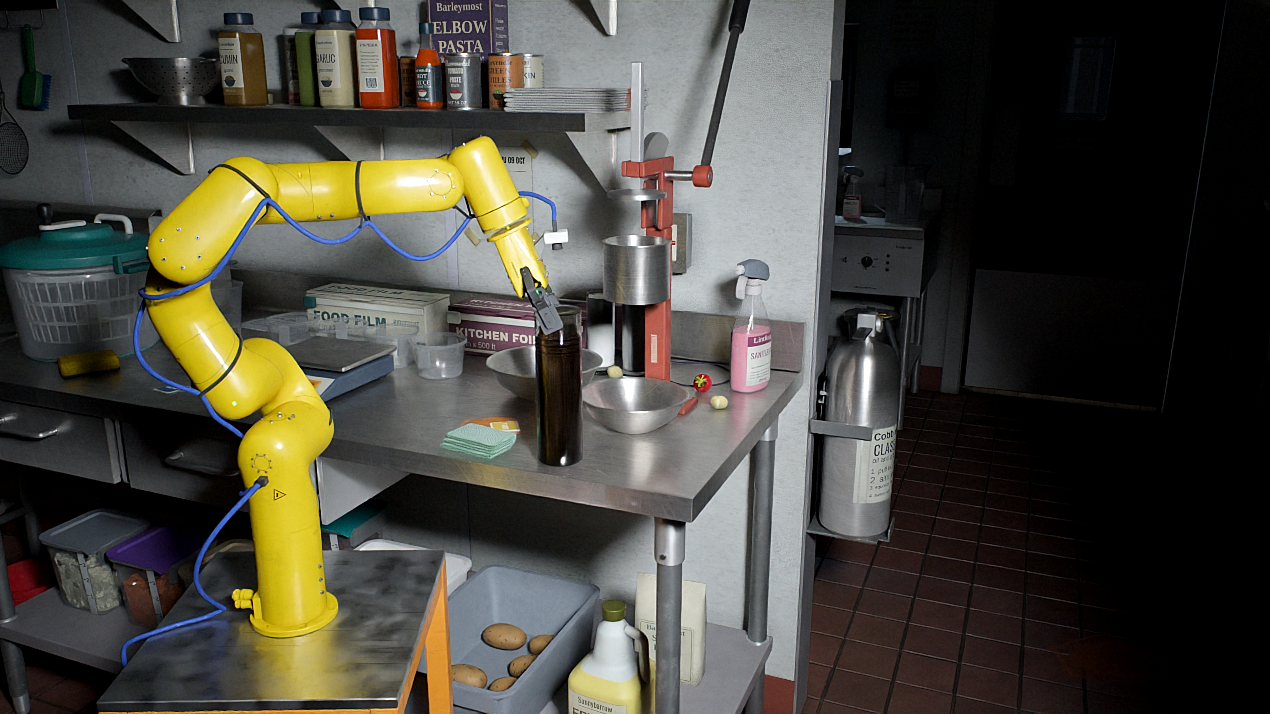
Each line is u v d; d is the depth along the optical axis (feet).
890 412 6.903
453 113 6.470
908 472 12.761
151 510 8.167
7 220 9.594
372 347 6.703
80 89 9.034
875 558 10.479
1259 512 11.616
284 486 4.497
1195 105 13.813
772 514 7.375
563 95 6.152
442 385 6.573
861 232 13.616
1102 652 8.760
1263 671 8.491
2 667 8.531
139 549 7.532
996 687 8.265
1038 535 11.008
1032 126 14.682
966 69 14.708
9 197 9.761
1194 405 14.621
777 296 6.941
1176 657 8.686
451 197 4.582
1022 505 11.781
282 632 4.641
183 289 4.247
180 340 4.355
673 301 7.260
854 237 13.735
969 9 14.493
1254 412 11.573
